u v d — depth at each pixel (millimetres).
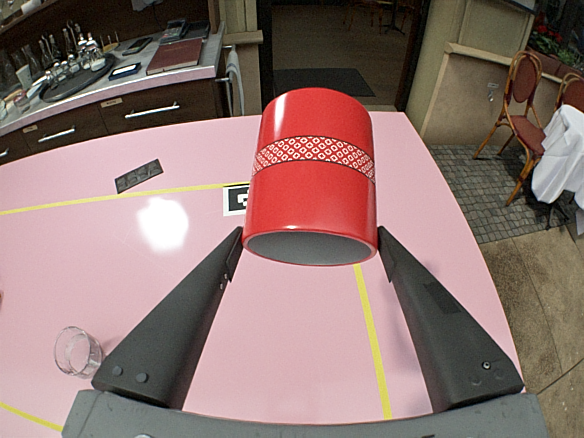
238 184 668
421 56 1732
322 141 158
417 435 54
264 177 163
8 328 416
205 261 148
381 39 3454
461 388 71
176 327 103
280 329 473
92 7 911
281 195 151
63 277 510
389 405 389
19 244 553
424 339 97
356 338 462
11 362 370
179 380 84
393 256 149
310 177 150
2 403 305
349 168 157
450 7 1252
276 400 400
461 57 1440
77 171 711
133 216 612
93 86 805
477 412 55
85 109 836
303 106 169
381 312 489
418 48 1710
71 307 471
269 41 1686
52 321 447
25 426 294
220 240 578
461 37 1356
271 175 160
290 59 2860
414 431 55
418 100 1917
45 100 761
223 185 666
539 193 1471
